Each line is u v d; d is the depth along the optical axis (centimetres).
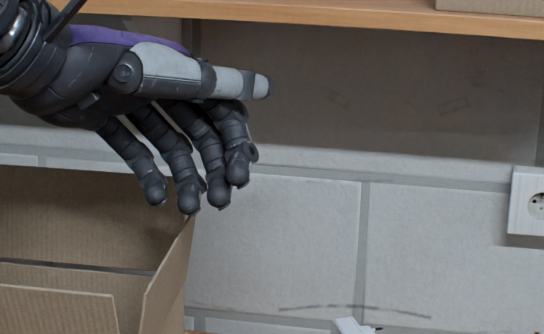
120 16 132.8
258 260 140.9
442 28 100.4
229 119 104.2
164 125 105.7
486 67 126.7
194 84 95.7
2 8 81.1
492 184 131.7
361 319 141.4
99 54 88.9
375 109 131.0
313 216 137.4
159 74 93.0
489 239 134.1
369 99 130.7
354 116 131.8
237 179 100.9
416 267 137.3
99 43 89.1
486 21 99.4
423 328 140.1
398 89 129.6
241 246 140.7
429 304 138.7
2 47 83.5
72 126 98.5
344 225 137.0
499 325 138.0
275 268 140.9
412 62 128.2
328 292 140.7
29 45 84.0
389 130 131.6
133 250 122.4
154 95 94.3
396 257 137.3
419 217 134.9
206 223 140.4
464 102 128.7
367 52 128.7
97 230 122.7
